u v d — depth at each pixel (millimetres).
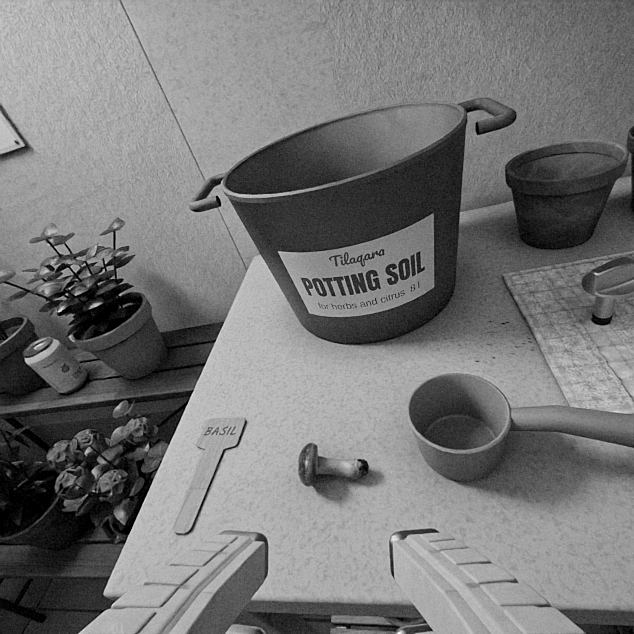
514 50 498
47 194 690
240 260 745
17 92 584
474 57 506
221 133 596
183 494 352
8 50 549
